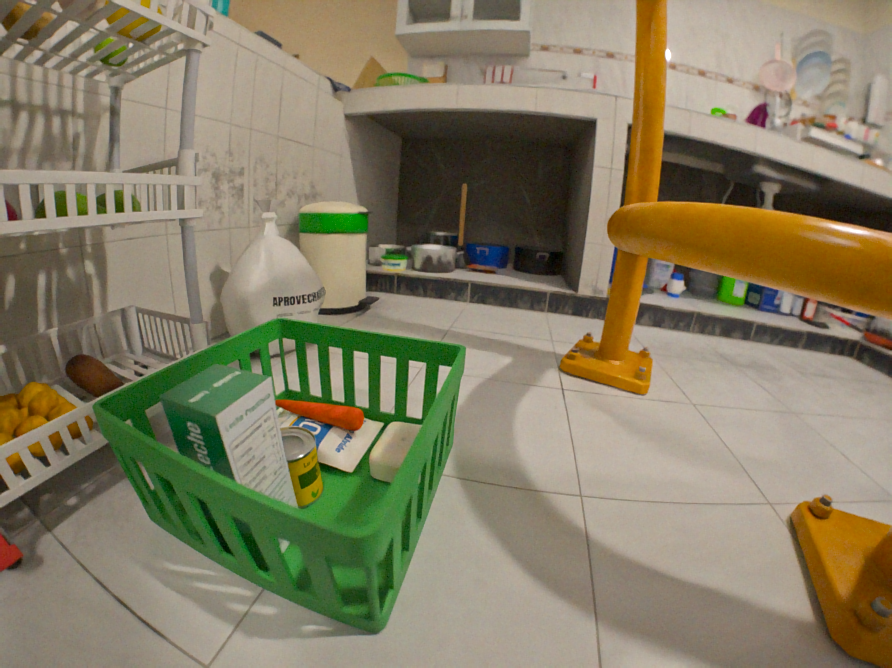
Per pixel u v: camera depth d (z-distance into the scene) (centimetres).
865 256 17.0
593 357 82.9
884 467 37.6
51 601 15.9
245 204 87.7
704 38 134.9
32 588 16.0
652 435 55.3
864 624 14.7
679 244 32.9
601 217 120.3
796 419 57.8
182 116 35.1
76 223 24.0
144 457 21.4
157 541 26.2
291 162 104.0
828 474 39.1
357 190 155.0
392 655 21.1
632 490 42.1
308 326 52.1
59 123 33.8
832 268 19.3
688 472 44.8
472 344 95.5
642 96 61.4
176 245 66.8
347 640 21.9
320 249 104.5
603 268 125.7
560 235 193.1
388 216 198.1
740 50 130.9
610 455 50.1
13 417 22.7
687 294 162.9
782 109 129.7
